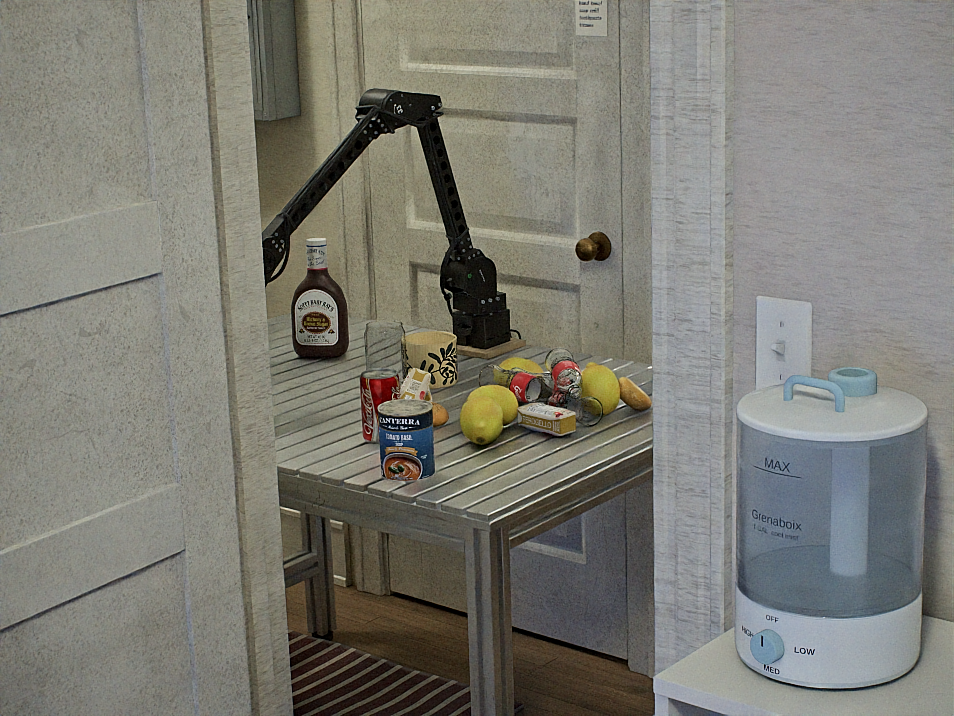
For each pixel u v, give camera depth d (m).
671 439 2.071
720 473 2.030
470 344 3.614
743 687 1.740
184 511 2.528
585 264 3.809
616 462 2.929
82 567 2.381
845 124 1.854
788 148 1.903
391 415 2.804
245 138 2.585
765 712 1.691
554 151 3.800
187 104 2.433
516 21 3.788
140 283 2.417
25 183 2.234
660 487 2.092
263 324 2.673
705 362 2.017
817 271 1.914
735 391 2.016
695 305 2.005
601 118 3.698
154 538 2.486
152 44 2.366
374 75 4.076
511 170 3.887
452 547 2.745
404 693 3.868
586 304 3.831
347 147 3.311
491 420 2.976
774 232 1.938
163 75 2.390
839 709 1.686
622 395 3.144
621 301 3.770
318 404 3.275
